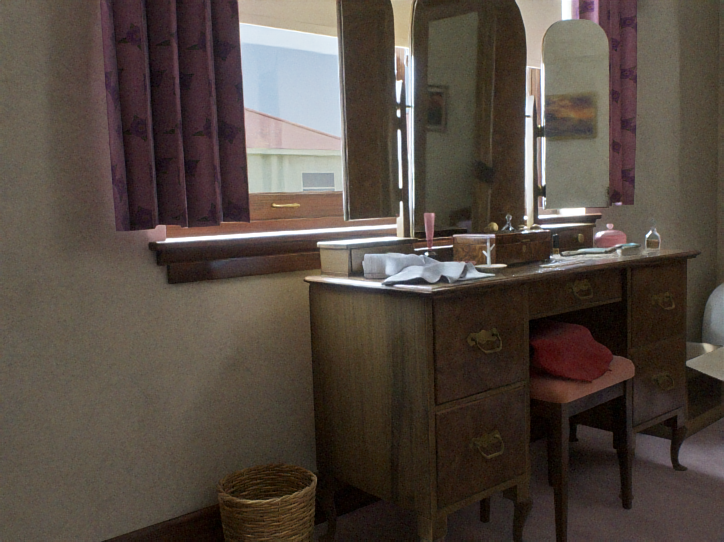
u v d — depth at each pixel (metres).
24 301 1.574
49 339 1.612
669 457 2.533
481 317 1.710
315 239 2.014
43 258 1.595
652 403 2.250
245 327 1.934
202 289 1.847
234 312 1.910
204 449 1.874
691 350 3.059
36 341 1.594
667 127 3.313
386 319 1.701
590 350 2.024
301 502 1.703
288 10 2.066
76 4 1.613
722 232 3.665
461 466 1.691
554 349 1.895
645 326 2.199
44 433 1.615
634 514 2.092
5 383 1.558
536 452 2.630
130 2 1.589
